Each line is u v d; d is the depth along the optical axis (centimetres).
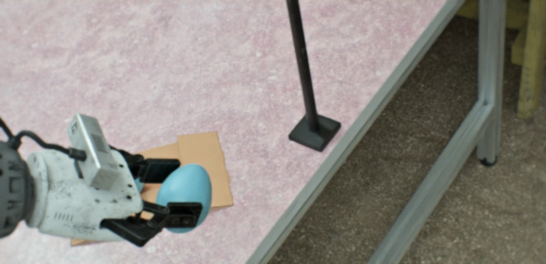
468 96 236.9
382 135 232.4
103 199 90.1
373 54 150.3
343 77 147.8
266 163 137.8
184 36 160.8
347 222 215.6
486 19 188.0
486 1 184.5
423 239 209.1
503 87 237.2
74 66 159.9
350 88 145.8
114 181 88.5
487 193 215.1
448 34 253.9
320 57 151.8
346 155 145.4
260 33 158.3
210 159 139.2
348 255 209.2
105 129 148.1
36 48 164.9
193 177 98.3
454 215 212.3
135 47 160.8
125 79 155.5
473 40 250.8
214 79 152.1
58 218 88.4
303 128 139.9
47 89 156.9
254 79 150.7
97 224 90.2
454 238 208.0
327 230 214.4
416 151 227.1
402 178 222.0
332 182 224.5
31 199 90.8
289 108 144.9
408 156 226.4
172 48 159.1
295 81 148.9
